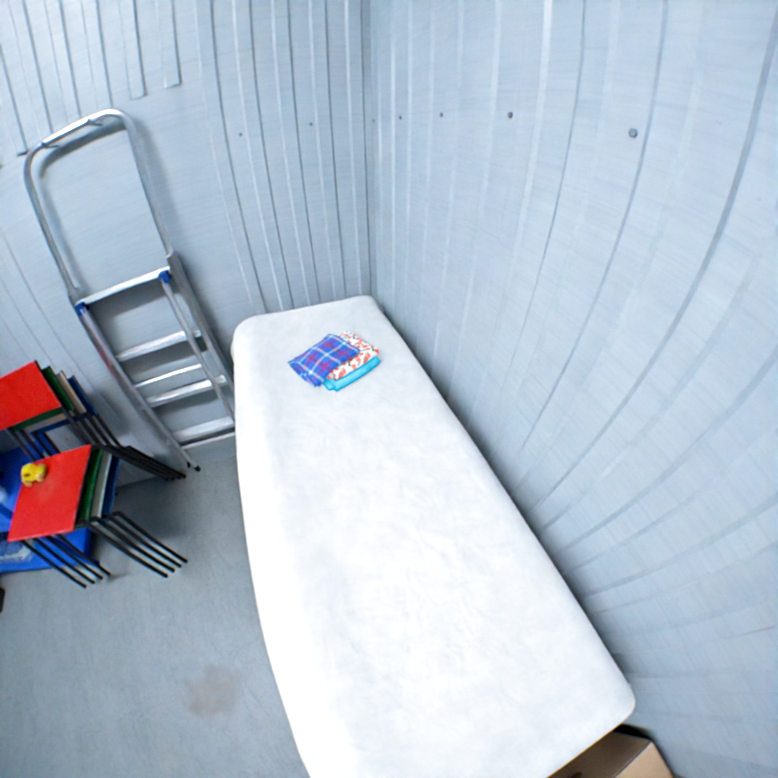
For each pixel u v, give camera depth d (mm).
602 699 231
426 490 522
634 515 312
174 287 835
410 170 638
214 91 513
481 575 410
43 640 581
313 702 264
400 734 242
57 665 530
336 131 717
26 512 537
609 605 359
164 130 529
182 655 764
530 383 485
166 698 615
